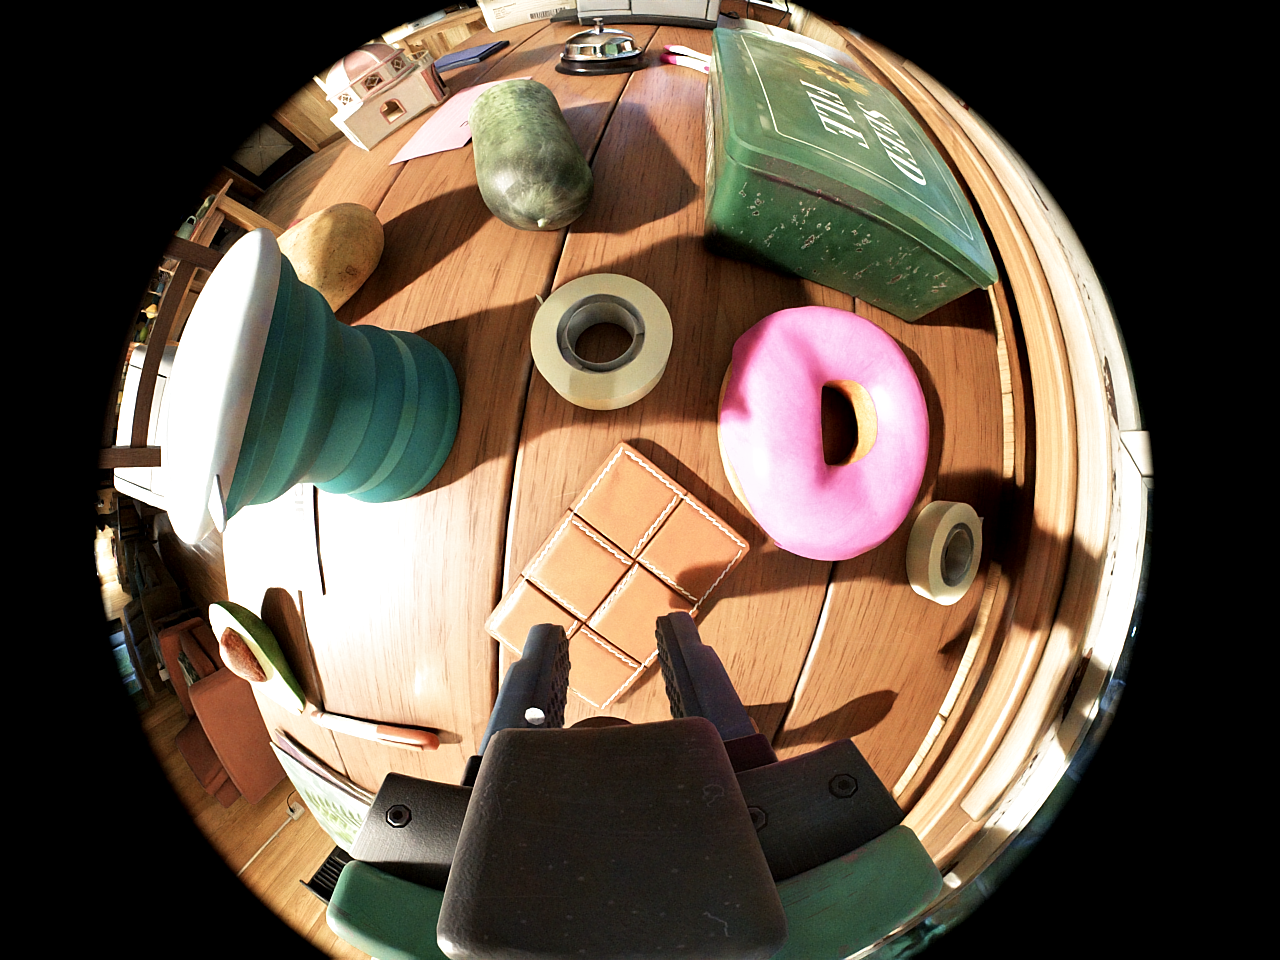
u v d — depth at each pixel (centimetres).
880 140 5.4
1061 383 5.5
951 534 12.5
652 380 12.6
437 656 15.7
